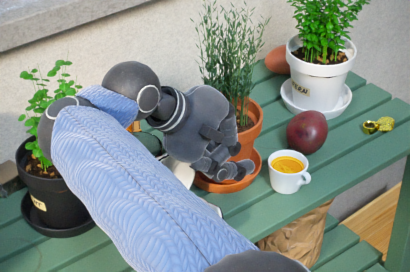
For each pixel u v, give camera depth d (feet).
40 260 3.898
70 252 3.943
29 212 4.144
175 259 2.261
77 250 3.955
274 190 4.363
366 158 4.564
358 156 4.578
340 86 4.799
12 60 4.220
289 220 4.193
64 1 4.125
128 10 4.555
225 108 3.644
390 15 6.246
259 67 5.330
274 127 4.827
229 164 3.931
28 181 3.831
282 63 5.141
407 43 6.599
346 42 4.866
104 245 4.023
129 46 4.691
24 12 4.026
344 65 4.644
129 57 4.732
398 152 4.612
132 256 2.426
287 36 5.569
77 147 2.877
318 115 4.510
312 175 4.438
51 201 3.902
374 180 7.362
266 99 5.029
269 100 5.029
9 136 4.451
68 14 4.153
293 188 4.267
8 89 4.293
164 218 2.375
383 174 7.416
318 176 4.431
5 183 4.214
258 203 4.247
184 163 4.025
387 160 4.558
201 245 2.273
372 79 6.526
